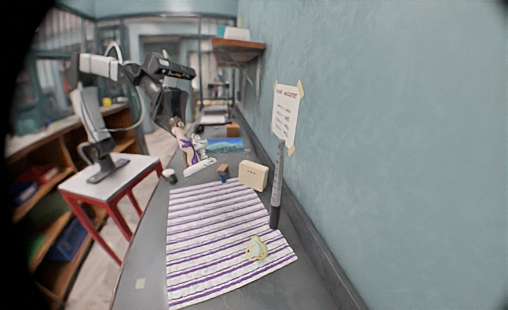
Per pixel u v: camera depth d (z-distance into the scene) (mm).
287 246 352
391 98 155
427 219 126
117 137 1724
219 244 336
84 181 416
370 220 196
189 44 3425
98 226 986
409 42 122
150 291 216
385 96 162
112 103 1504
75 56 264
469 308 73
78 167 980
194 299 223
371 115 184
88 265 741
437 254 113
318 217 322
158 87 353
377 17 147
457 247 96
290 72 391
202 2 1376
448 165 108
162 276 247
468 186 92
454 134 101
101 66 310
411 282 134
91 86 363
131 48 2363
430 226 122
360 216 213
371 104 182
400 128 150
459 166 99
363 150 202
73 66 276
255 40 743
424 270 122
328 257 269
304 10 290
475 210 86
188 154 322
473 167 89
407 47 126
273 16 470
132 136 1807
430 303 109
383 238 175
